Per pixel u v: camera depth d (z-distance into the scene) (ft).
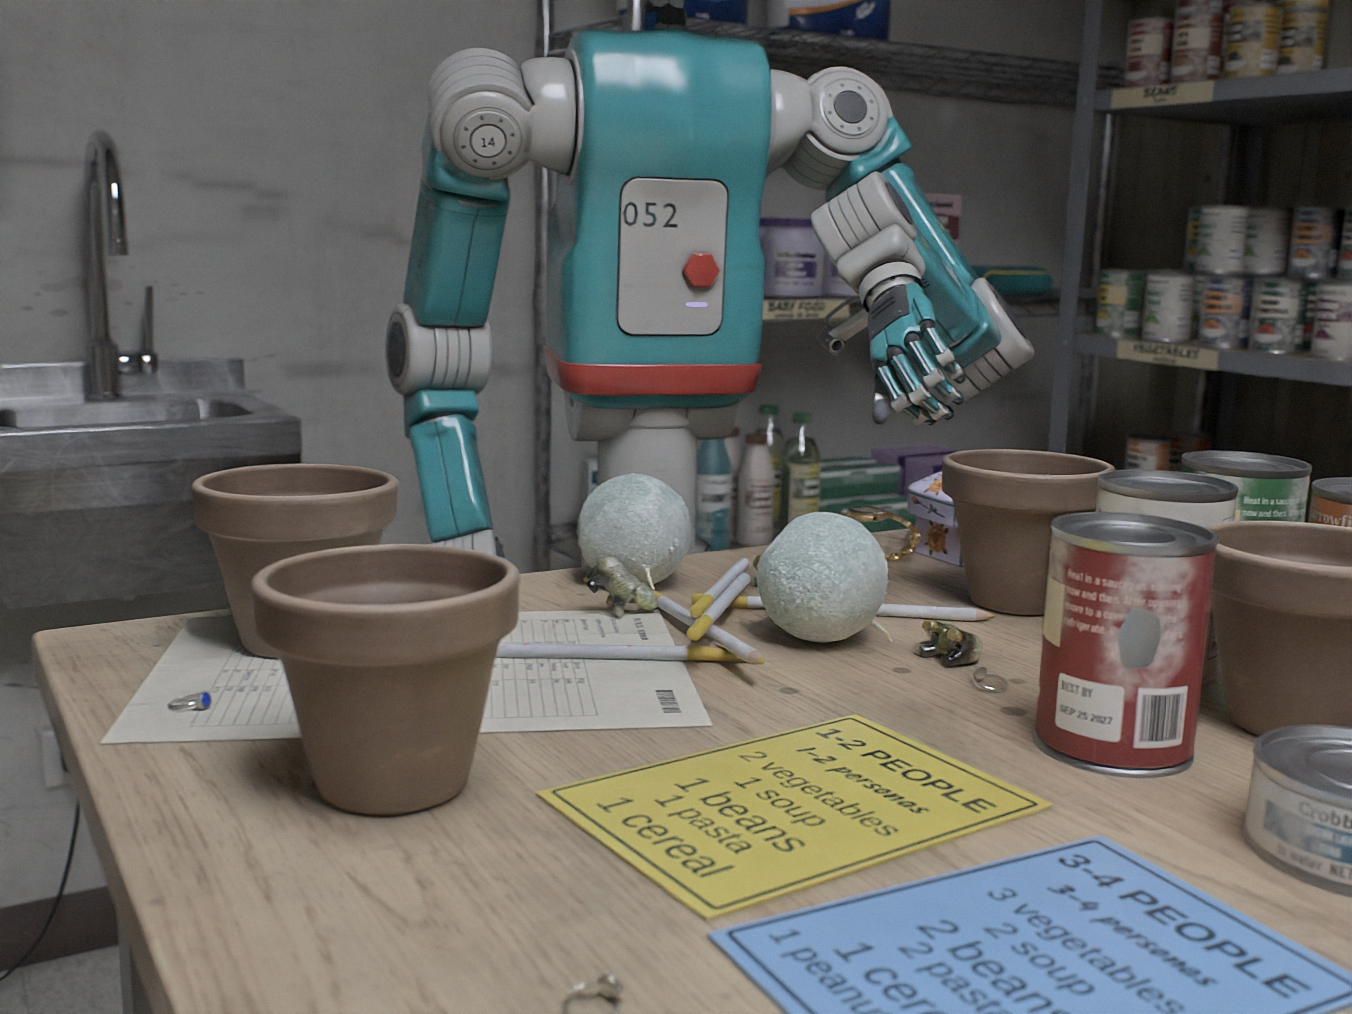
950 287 3.341
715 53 3.536
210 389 6.482
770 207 7.966
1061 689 2.116
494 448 7.354
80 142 6.046
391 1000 1.435
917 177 8.479
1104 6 9.009
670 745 2.157
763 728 2.240
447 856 1.762
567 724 2.229
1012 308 9.096
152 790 1.940
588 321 3.633
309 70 6.490
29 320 6.076
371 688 1.779
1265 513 2.699
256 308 6.572
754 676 2.498
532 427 7.446
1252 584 2.142
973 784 2.017
